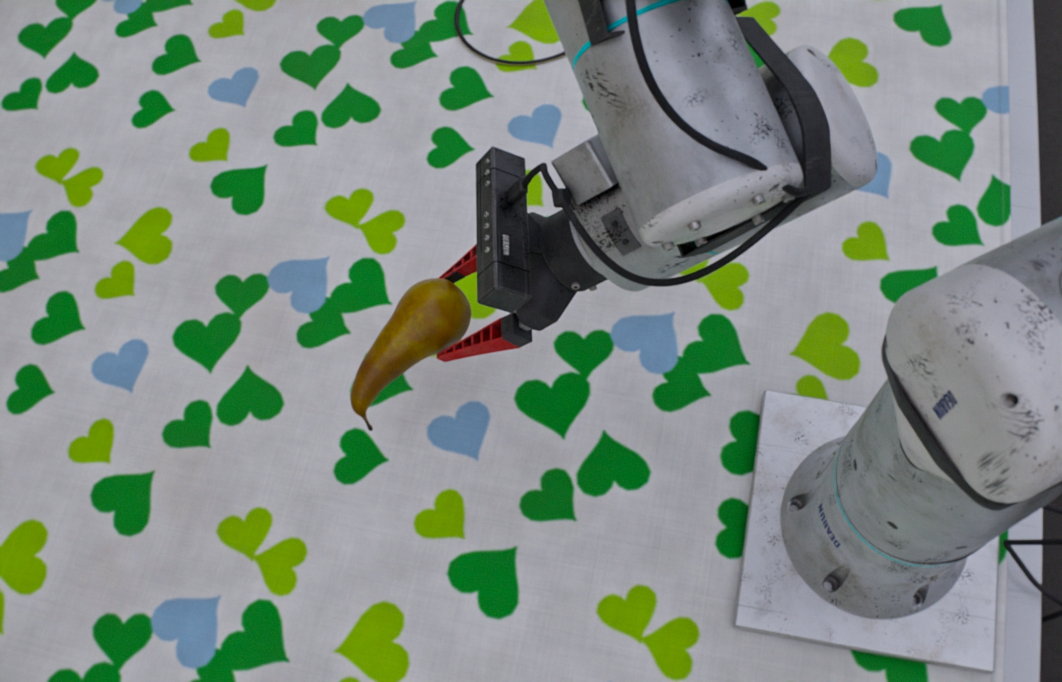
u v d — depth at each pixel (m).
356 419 0.916
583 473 0.881
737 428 0.890
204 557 0.869
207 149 1.058
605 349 0.930
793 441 0.868
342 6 1.133
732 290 0.948
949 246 0.954
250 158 1.049
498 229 0.704
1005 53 1.050
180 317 0.973
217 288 0.984
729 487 0.867
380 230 1.000
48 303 0.989
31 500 0.901
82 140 1.076
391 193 1.018
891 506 0.636
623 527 0.858
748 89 0.545
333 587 0.851
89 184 1.049
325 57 1.102
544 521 0.865
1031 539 0.787
